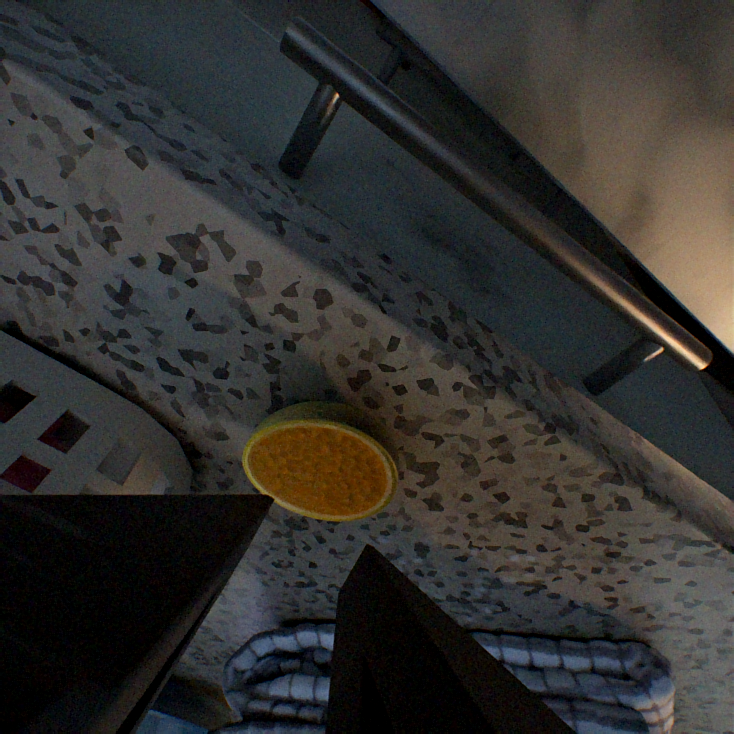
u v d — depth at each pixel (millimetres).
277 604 202
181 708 267
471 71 208
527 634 182
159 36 185
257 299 109
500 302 215
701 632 161
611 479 125
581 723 155
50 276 115
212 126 162
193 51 196
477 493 137
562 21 193
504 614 176
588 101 208
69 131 92
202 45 206
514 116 216
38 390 117
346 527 158
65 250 109
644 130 211
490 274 232
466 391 115
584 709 157
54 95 89
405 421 124
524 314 223
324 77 149
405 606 58
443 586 171
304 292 106
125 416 127
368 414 125
